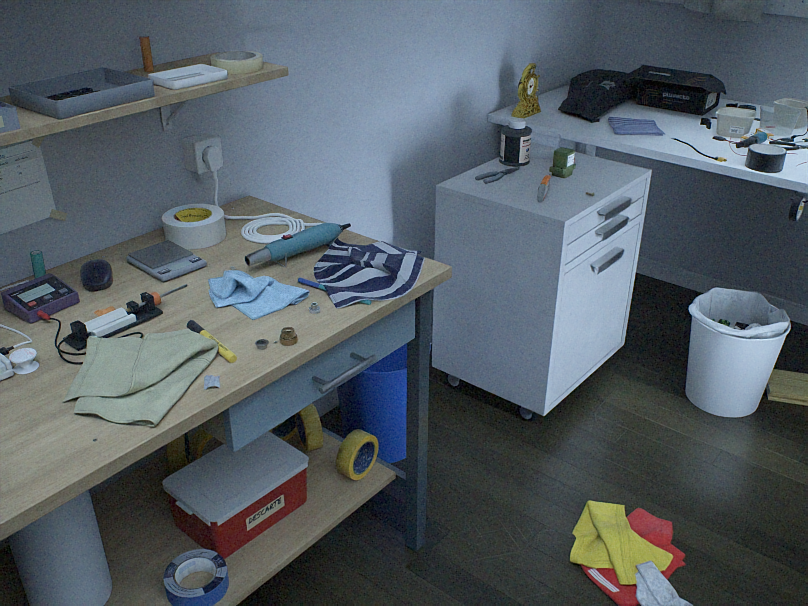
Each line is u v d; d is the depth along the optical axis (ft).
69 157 5.025
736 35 8.764
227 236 5.576
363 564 6.231
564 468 7.218
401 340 5.098
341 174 7.048
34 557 4.563
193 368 4.065
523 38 8.618
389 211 7.749
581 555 6.265
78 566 4.710
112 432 3.665
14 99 4.354
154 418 3.684
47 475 3.407
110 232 5.426
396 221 7.887
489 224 6.985
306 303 4.734
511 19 8.329
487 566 6.214
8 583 5.138
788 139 7.673
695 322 7.728
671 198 9.969
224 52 5.223
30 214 4.922
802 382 8.224
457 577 6.118
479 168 7.591
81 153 5.080
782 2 8.290
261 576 5.199
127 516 5.673
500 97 8.632
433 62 7.552
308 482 5.989
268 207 6.042
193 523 5.325
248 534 5.408
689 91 8.428
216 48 5.621
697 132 7.950
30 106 4.271
